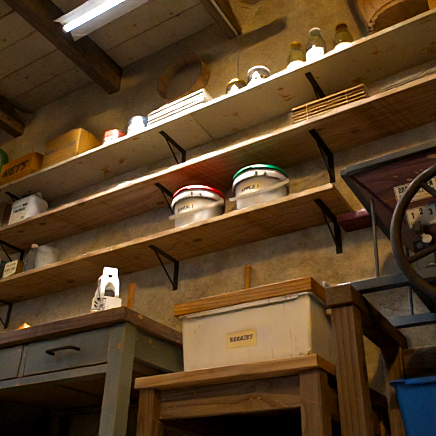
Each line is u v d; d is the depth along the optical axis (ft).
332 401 4.576
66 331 5.766
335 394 4.672
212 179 8.169
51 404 7.302
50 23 9.819
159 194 8.573
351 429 4.166
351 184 5.289
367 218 6.499
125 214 9.148
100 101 11.345
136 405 6.971
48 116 12.217
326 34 8.648
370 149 7.270
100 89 11.546
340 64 7.440
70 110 11.827
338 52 7.258
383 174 5.000
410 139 7.013
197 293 7.779
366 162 5.050
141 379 5.228
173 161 9.298
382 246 6.577
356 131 7.117
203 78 9.598
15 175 10.349
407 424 4.152
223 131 8.740
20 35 10.739
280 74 7.660
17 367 6.012
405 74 7.498
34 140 12.088
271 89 7.885
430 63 7.358
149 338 5.747
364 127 7.044
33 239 10.028
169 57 10.697
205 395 4.967
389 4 7.442
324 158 7.254
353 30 8.374
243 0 9.898
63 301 9.246
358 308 4.703
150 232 8.843
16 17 10.368
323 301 5.193
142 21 10.355
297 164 7.784
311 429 4.226
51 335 5.896
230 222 7.142
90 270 8.589
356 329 4.513
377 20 7.636
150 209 8.985
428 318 5.448
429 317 5.447
